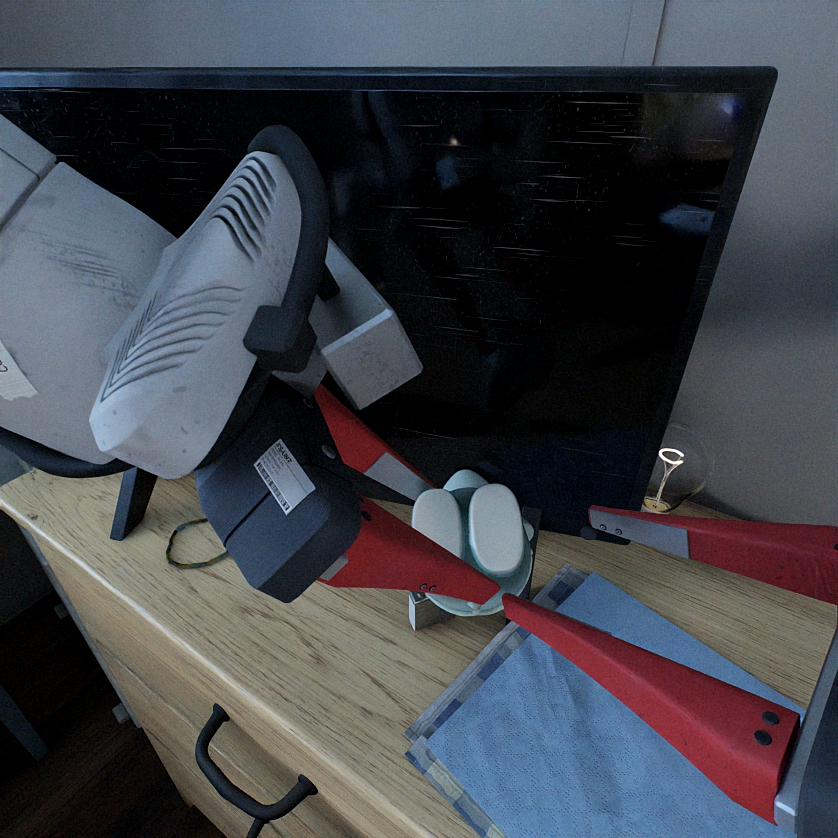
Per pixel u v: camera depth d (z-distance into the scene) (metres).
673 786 0.331
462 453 0.424
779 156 0.395
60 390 0.131
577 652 0.216
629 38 0.409
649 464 0.385
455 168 0.311
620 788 0.329
